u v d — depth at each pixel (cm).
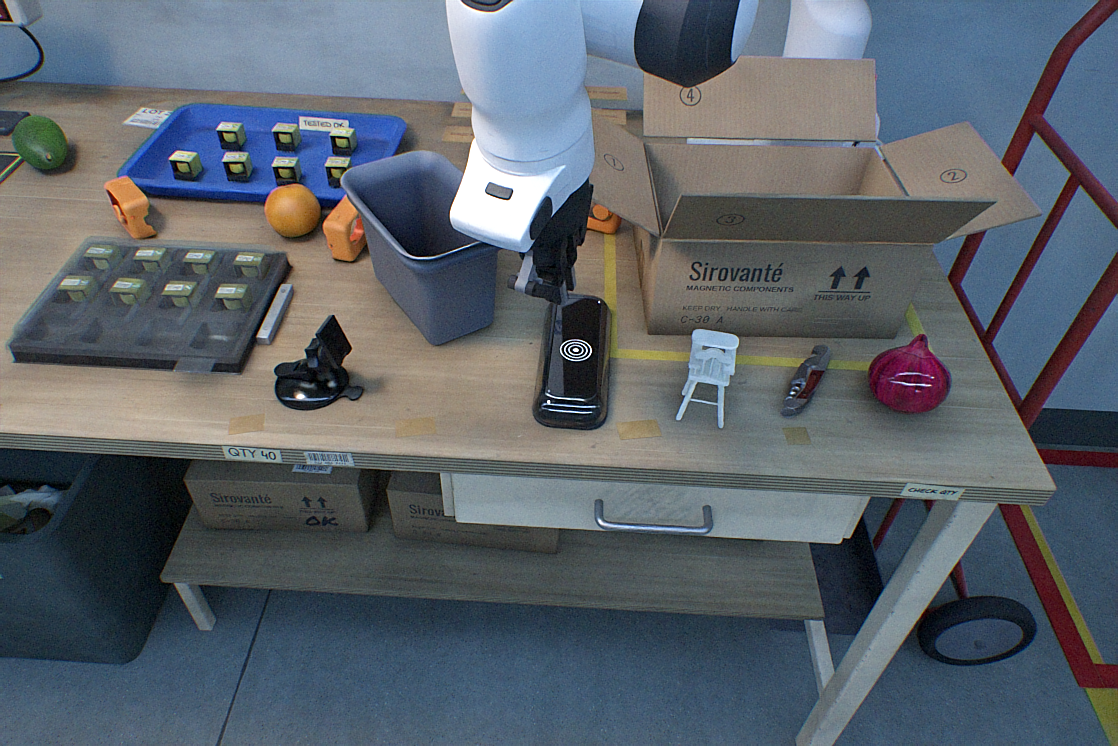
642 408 85.4
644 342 93.2
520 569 140.2
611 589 137.8
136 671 145.6
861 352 92.9
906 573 98.4
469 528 139.8
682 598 136.9
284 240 106.2
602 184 85.2
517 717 141.4
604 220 107.4
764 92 101.1
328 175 114.2
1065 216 149.5
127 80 140.1
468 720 140.8
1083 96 133.7
